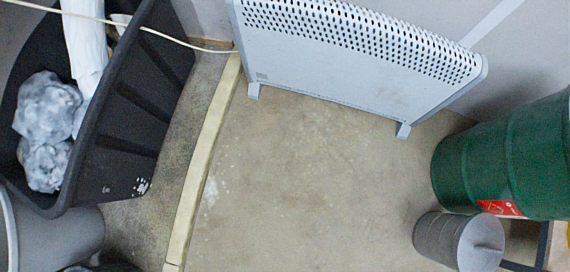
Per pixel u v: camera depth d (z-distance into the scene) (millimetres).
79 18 381
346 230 811
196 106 877
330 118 897
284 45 598
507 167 456
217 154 864
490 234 505
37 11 455
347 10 455
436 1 445
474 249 498
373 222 817
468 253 499
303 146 874
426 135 888
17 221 362
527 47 420
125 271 648
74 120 448
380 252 793
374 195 838
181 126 860
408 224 814
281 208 827
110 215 781
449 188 737
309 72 698
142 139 681
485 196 562
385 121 898
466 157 643
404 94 651
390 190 842
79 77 457
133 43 499
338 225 815
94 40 441
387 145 877
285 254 792
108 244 755
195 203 793
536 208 389
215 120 842
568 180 283
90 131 416
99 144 485
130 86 546
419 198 835
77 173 399
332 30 495
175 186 812
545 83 490
